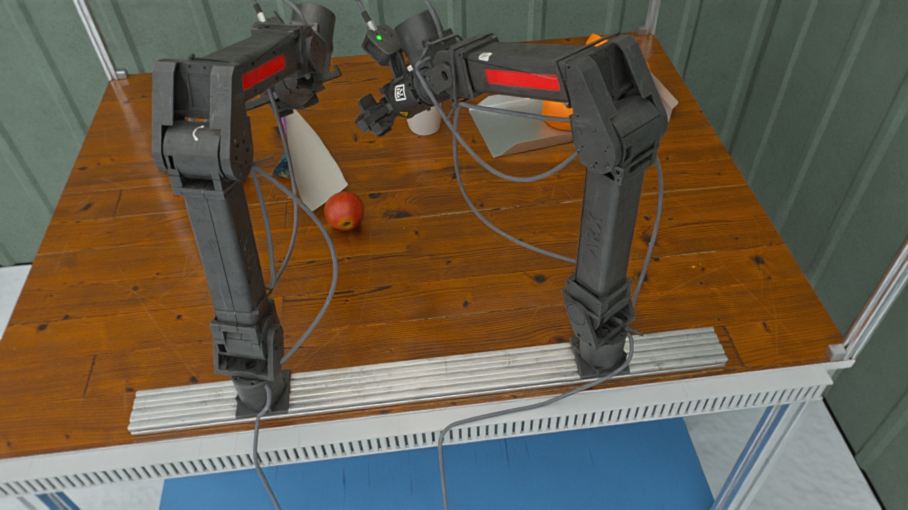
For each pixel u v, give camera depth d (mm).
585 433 1664
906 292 1606
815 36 1862
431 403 965
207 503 1567
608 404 960
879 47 1617
